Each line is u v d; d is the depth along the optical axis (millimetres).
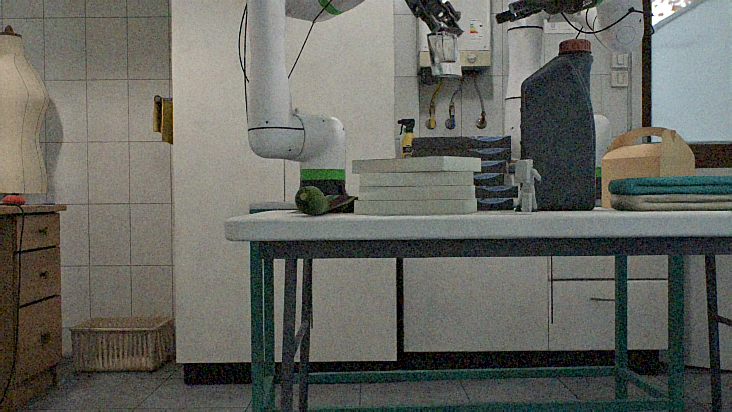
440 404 1885
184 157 2796
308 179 1982
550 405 1885
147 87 3370
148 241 3382
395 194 1315
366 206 1326
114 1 3363
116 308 3388
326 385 2828
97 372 3074
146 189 3378
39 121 3127
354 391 2737
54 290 2801
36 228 2653
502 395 2663
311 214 1223
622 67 3346
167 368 3133
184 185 2797
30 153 3059
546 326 2865
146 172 3377
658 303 2863
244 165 2796
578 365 2938
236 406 2556
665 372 2980
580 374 2257
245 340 2807
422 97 3369
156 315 3388
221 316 2806
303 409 1666
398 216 1186
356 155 2795
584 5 1570
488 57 3161
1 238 2501
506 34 3364
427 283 2863
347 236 1179
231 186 2797
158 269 3384
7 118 2981
